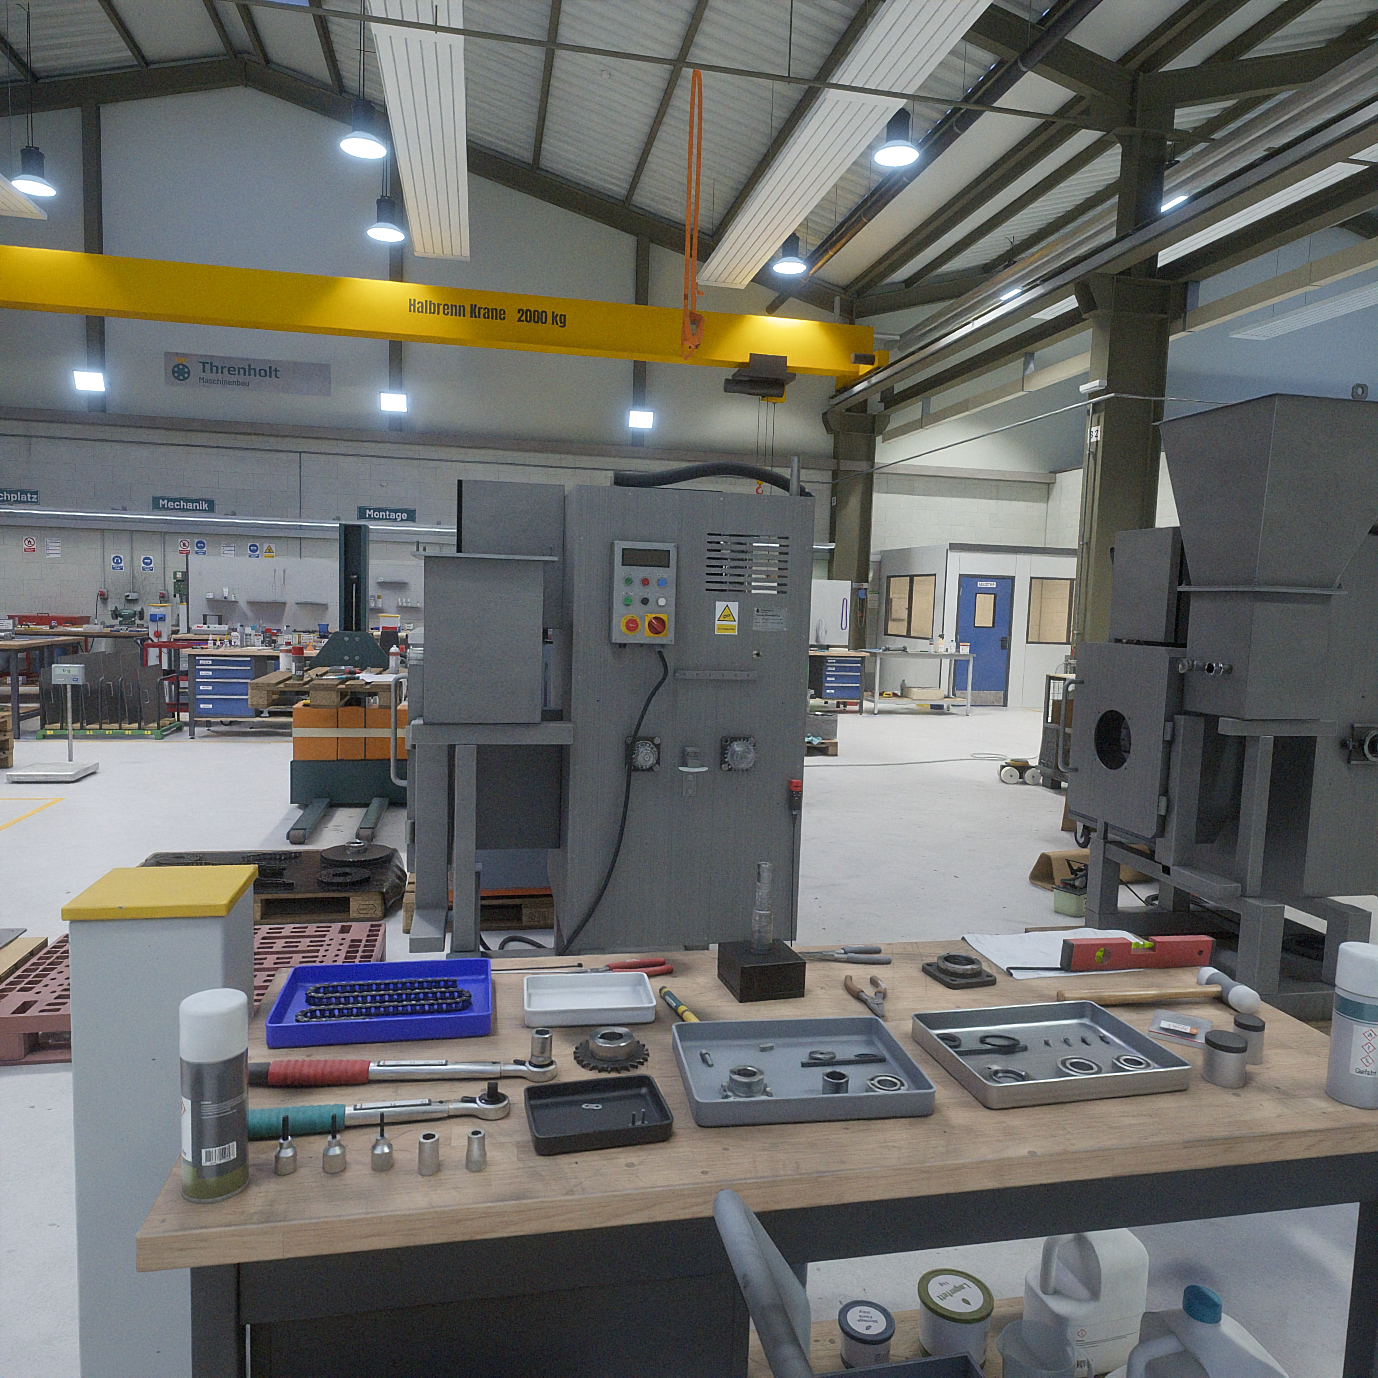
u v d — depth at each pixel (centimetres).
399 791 698.4
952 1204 118.9
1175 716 394.4
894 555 1713.6
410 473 1596.2
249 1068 123.8
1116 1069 134.5
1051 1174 115.6
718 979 164.6
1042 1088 125.6
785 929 319.7
